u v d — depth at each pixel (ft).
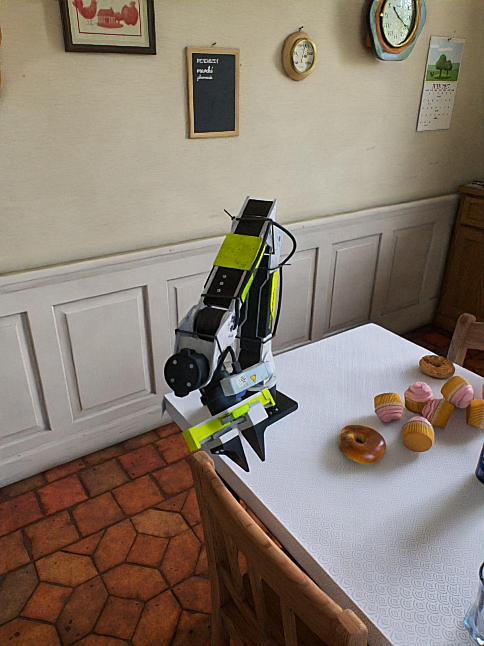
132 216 5.998
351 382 3.972
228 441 2.488
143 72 5.435
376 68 7.256
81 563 5.326
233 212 6.802
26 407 6.098
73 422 6.566
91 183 5.574
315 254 7.965
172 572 5.237
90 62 5.102
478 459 3.174
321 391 3.854
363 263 8.671
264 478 3.009
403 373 4.099
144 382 6.970
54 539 5.600
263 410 2.704
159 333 6.786
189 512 5.962
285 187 7.145
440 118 8.422
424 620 2.225
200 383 2.424
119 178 5.731
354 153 7.650
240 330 3.299
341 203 7.901
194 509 6.004
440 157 8.855
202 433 2.449
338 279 8.460
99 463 6.720
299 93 6.672
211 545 3.032
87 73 5.125
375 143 7.821
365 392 3.846
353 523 2.709
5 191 5.113
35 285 5.567
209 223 6.652
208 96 5.939
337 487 2.947
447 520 2.732
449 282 9.959
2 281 5.315
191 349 2.425
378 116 7.639
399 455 3.203
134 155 5.728
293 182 7.192
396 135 8.017
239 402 2.597
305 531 2.658
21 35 4.684
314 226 7.612
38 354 5.915
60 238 5.612
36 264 5.571
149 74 5.478
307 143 7.067
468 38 8.103
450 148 8.917
